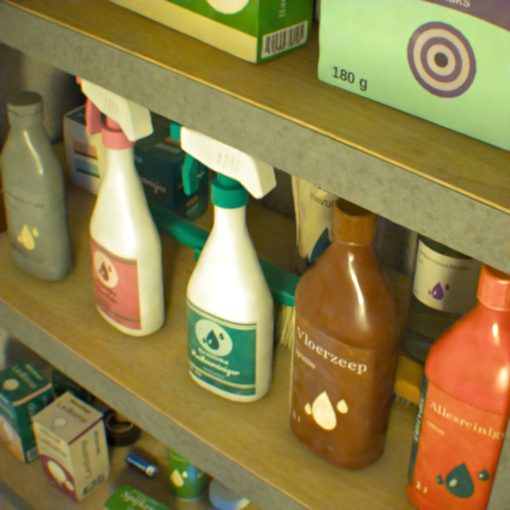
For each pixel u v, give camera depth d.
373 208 0.660
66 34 0.790
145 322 1.012
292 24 0.751
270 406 0.953
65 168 1.292
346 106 0.694
